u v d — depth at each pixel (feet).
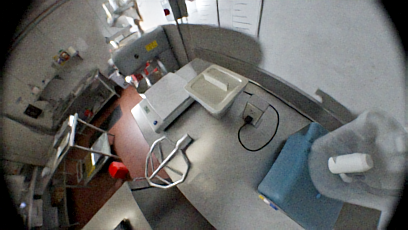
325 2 0.363
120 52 2.005
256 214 0.905
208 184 1.198
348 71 0.561
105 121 6.590
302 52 0.888
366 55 0.339
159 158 1.477
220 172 1.250
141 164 4.437
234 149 1.362
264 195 0.774
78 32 3.467
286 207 0.498
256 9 0.876
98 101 6.944
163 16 2.122
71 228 2.549
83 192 3.911
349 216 0.390
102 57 5.861
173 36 2.656
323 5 0.392
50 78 3.282
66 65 3.907
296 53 0.959
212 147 1.431
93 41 4.625
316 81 0.966
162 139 1.548
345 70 0.584
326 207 0.386
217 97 1.083
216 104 1.012
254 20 1.016
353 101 0.650
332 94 0.861
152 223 1.019
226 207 1.020
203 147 1.453
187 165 1.290
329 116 0.995
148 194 1.506
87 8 2.985
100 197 3.715
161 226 1.077
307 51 0.829
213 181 1.209
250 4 0.866
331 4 0.338
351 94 0.641
